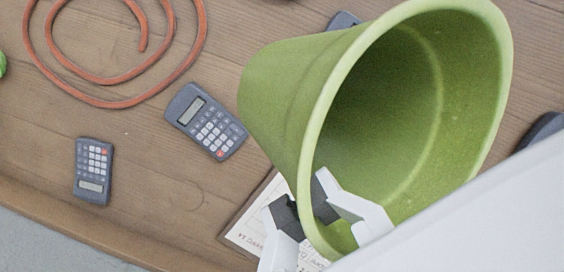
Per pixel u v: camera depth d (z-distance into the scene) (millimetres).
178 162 538
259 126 163
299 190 110
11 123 557
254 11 394
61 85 489
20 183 623
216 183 545
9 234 543
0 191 585
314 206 130
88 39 453
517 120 389
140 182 572
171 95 479
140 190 581
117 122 519
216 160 523
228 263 632
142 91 484
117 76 477
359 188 181
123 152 547
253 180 529
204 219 588
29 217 577
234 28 411
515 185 73
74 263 549
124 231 621
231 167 524
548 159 71
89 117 523
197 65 448
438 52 127
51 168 593
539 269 64
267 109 148
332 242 139
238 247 592
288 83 131
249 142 496
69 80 494
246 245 586
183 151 525
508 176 75
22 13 444
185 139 514
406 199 164
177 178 554
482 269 72
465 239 77
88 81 489
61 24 446
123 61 463
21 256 518
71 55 470
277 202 144
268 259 133
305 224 119
